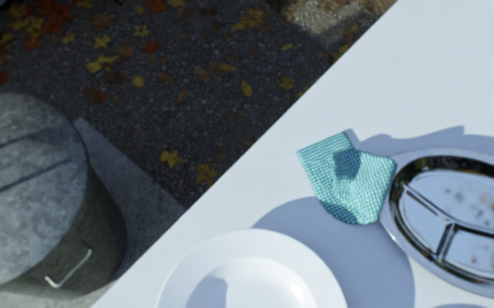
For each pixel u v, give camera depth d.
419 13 0.760
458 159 0.655
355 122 0.693
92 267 1.272
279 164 0.672
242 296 0.601
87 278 1.300
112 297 0.611
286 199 0.654
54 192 1.008
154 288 0.614
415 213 0.642
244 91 1.702
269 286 0.605
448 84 0.712
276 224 0.641
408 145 0.678
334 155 0.645
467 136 0.682
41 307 1.440
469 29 0.747
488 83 0.712
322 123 0.694
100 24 1.822
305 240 0.633
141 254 1.492
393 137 0.683
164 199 1.555
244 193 0.658
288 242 0.600
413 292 0.606
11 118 1.072
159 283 0.617
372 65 0.727
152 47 1.779
